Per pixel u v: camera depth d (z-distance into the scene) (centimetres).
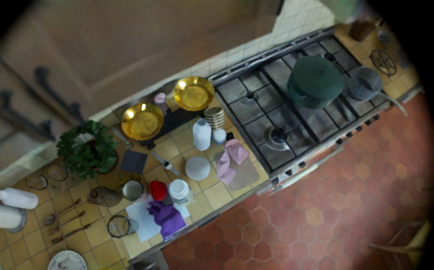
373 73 99.6
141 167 95.6
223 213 178.6
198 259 169.3
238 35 42.4
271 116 105.2
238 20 39.3
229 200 91.8
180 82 90.6
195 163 95.8
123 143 100.1
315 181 184.0
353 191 180.6
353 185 182.1
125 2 25.7
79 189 94.5
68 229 89.8
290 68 108.6
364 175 184.3
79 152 73.6
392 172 184.2
